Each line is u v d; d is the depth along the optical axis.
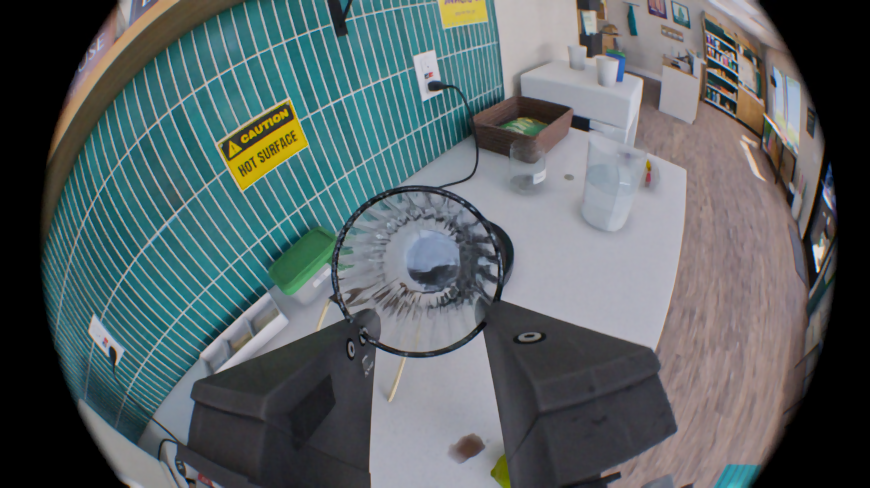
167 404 0.317
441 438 0.295
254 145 0.391
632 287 0.386
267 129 0.397
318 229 0.509
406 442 0.296
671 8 2.491
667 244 0.423
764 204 1.373
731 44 1.666
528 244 0.489
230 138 0.352
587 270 0.428
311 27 0.364
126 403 0.200
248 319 0.452
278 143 0.424
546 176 0.617
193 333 0.394
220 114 0.324
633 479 0.643
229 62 0.293
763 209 1.342
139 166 0.233
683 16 2.383
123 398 0.194
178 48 0.200
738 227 1.345
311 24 0.361
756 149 2.057
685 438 0.658
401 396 0.343
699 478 0.393
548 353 0.053
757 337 0.747
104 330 0.183
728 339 0.884
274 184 0.453
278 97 0.389
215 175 0.359
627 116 0.657
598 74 0.676
